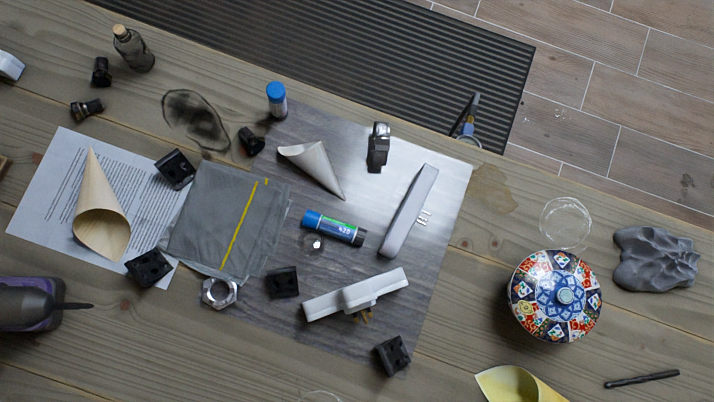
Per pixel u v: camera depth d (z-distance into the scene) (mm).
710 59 1884
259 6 1800
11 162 756
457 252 782
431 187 795
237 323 741
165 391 719
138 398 715
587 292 698
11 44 792
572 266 705
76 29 803
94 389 713
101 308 732
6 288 528
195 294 744
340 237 753
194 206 752
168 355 727
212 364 729
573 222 803
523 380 747
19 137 768
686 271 776
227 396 723
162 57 805
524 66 1829
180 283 746
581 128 1803
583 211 806
